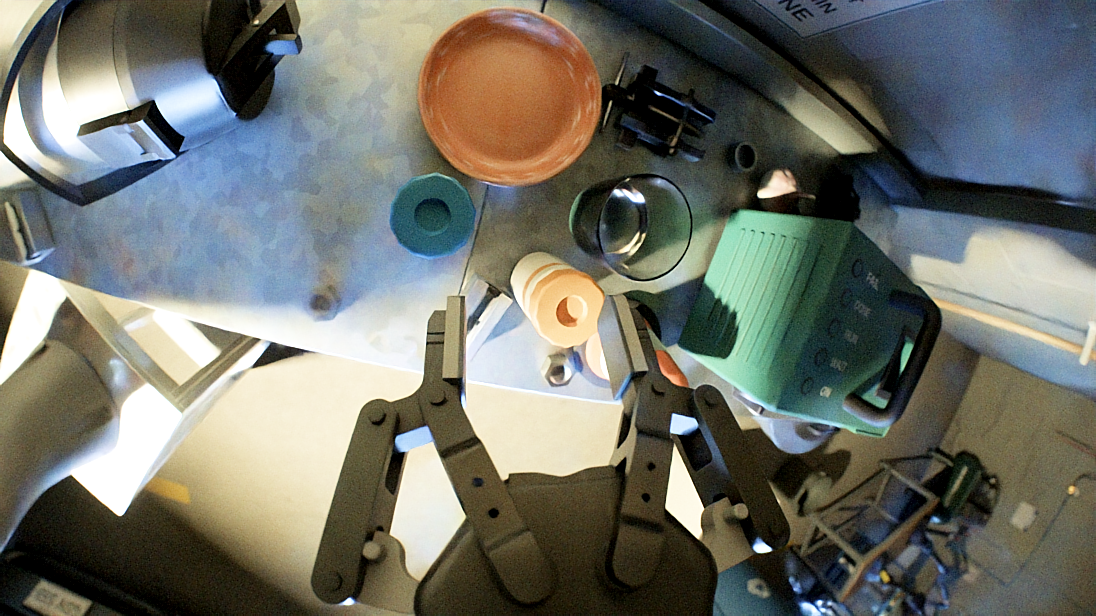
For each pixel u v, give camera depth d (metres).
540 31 0.299
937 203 0.395
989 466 2.305
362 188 0.316
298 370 1.207
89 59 0.117
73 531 1.076
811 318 0.267
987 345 1.815
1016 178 0.265
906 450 2.562
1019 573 1.608
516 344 0.388
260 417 1.212
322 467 1.319
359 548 0.081
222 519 1.272
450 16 0.292
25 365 0.317
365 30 0.279
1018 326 0.627
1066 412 1.680
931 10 0.164
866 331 0.286
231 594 1.381
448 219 0.244
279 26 0.198
